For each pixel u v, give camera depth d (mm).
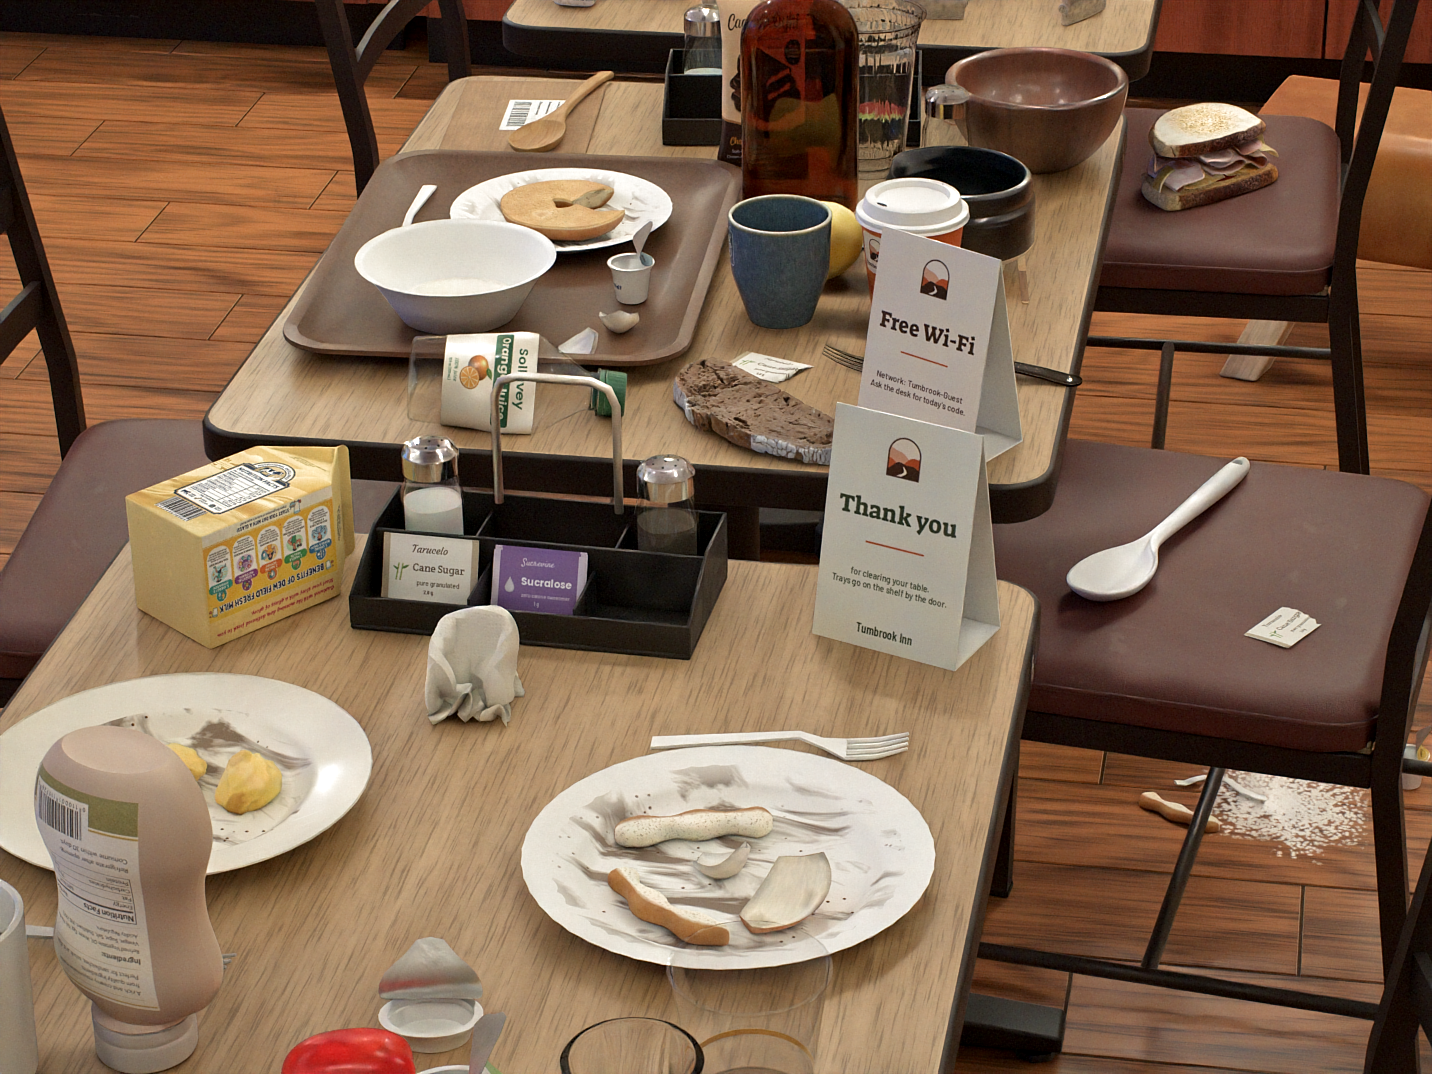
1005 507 2329
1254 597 2721
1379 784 2592
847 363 2505
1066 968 2754
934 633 2095
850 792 1940
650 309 2591
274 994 1797
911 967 1811
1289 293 3364
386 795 1974
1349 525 2825
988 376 2368
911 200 2529
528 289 2551
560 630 2119
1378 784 2593
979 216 2586
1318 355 3813
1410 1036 2061
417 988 1753
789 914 1852
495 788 1979
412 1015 1770
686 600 2154
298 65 5330
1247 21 4975
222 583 2119
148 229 4730
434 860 1911
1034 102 2902
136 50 5404
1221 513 2851
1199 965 3104
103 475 2942
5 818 1923
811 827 1934
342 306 2594
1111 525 2834
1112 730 2645
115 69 5325
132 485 2925
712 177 2805
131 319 4452
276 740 2013
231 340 4387
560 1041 1756
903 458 2081
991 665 2100
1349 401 3414
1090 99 2782
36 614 2720
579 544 2216
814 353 2522
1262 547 2799
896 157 2663
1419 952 2033
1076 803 3356
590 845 1910
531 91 3022
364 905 1871
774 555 3834
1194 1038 3004
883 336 2368
